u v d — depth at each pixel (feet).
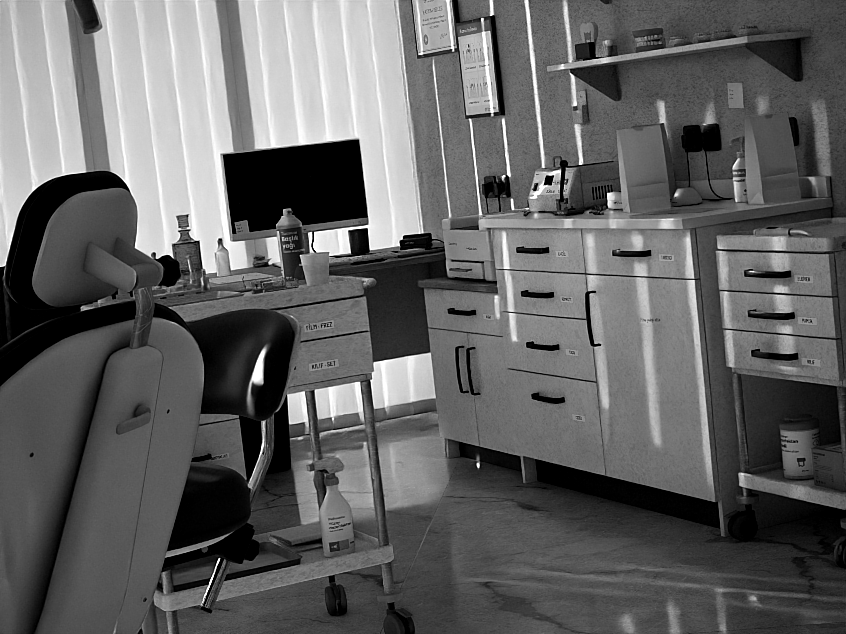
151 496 8.834
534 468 19.657
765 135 16.535
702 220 15.991
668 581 15.030
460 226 20.822
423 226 24.441
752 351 15.434
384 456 22.161
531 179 21.599
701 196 18.374
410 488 20.044
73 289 8.011
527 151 21.587
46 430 7.826
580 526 17.341
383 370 24.437
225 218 23.346
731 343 15.861
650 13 18.830
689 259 16.053
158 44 22.815
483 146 22.566
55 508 8.101
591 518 17.624
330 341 13.736
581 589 15.083
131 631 9.114
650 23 18.857
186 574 14.055
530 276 18.711
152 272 7.994
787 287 15.022
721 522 16.322
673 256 16.273
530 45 21.155
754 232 15.755
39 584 8.225
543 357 18.714
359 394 24.304
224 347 11.374
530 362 18.982
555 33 20.608
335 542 14.084
